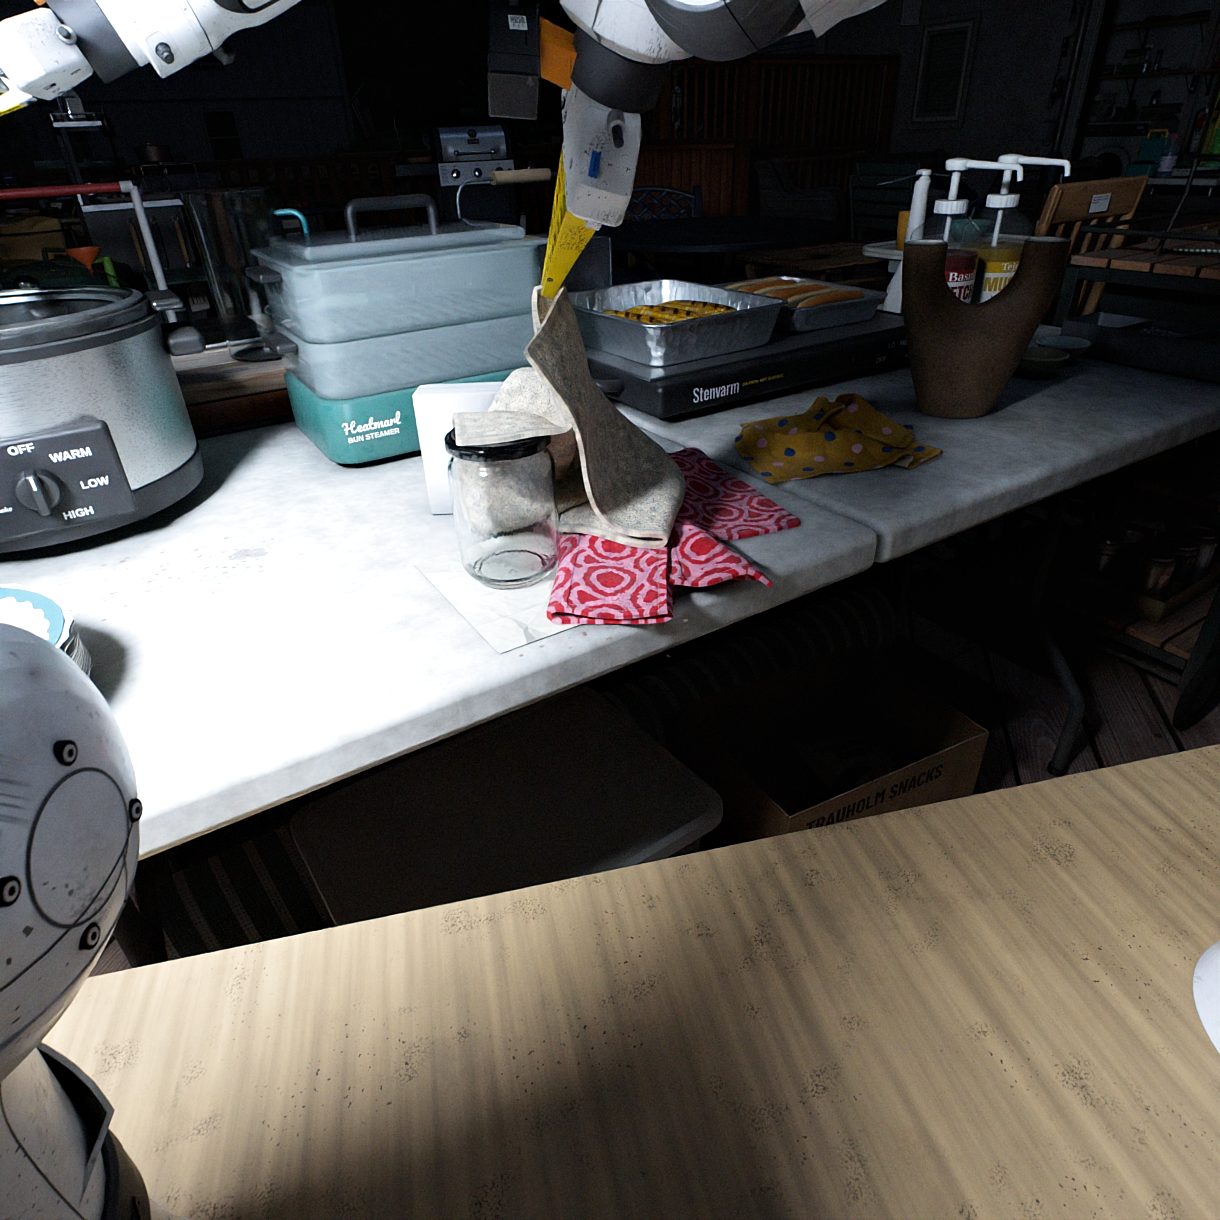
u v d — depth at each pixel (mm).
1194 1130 407
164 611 669
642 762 1151
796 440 919
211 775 493
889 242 2239
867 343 1160
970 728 1313
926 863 561
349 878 989
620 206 504
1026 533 2368
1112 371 1178
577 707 1267
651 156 7145
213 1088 445
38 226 3527
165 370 806
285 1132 424
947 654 1851
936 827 589
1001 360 974
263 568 730
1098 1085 428
